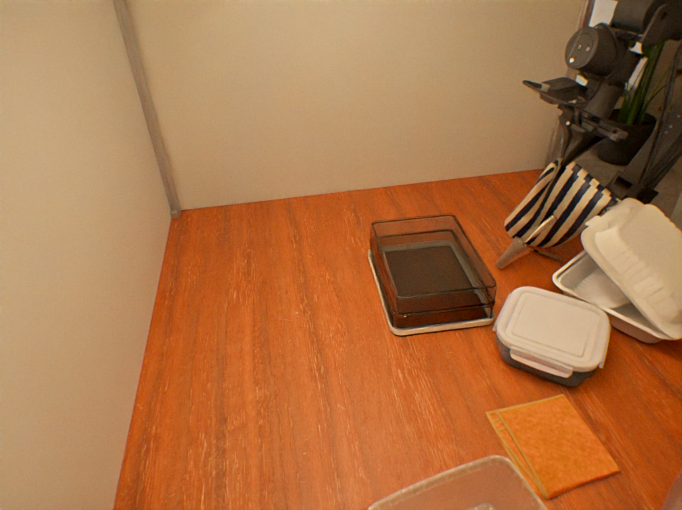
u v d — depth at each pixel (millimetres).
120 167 828
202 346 833
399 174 1264
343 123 1157
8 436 416
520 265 988
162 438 691
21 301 464
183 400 743
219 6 970
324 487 626
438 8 1047
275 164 1185
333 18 1021
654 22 718
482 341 823
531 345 730
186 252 1061
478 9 1063
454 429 688
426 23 1061
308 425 701
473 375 765
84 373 581
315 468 647
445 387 748
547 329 758
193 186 1179
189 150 1127
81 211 636
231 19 987
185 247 1077
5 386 421
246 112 1100
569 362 701
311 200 1229
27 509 429
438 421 700
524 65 1156
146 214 955
